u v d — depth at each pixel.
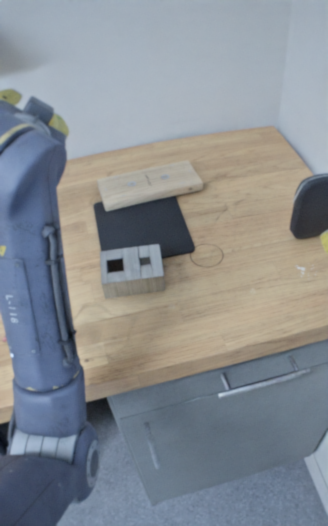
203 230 0.835
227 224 0.846
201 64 0.902
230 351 0.688
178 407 0.844
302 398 0.994
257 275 0.772
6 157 0.349
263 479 1.470
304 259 0.795
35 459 0.443
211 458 1.134
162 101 0.951
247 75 0.953
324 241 0.658
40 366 0.464
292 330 0.706
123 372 0.661
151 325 0.710
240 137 1.028
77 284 0.759
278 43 0.903
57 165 0.400
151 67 0.877
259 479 1.470
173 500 1.428
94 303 0.735
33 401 0.480
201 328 0.707
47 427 0.494
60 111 0.895
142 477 1.162
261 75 0.961
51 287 0.431
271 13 0.840
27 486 0.395
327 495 1.377
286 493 1.442
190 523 1.386
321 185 0.723
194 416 0.898
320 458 1.392
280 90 1.007
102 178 0.900
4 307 0.430
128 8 0.759
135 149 0.997
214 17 0.820
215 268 0.780
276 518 1.395
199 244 0.814
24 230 0.390
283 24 0.867
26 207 0.381
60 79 0.836
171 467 1.102
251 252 0.803
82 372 0.519
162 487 1.215
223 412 0.924
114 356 0.677
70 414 0.500
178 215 0.853
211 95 0.972
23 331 0.440
